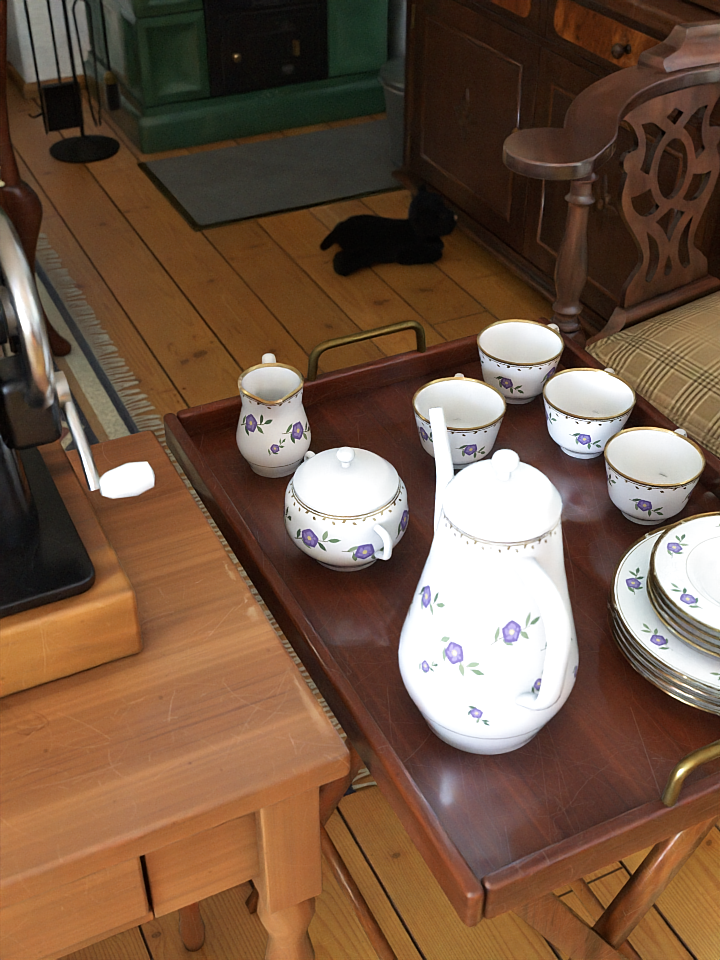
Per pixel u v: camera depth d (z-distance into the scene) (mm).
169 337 2567
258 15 3294
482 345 1198
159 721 777
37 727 773
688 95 1618
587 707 882
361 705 847
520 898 752
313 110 3514
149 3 3164
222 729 772
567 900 1488
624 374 1588
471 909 734
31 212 2277
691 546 918
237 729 772
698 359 1554
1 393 760
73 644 792
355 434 1157
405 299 2703
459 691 793
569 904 1484
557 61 2340
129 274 2794
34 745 761
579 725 868
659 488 998
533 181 2532
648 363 1577
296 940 887
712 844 1554
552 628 711
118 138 3455
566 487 1092
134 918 789
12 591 775
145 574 890
